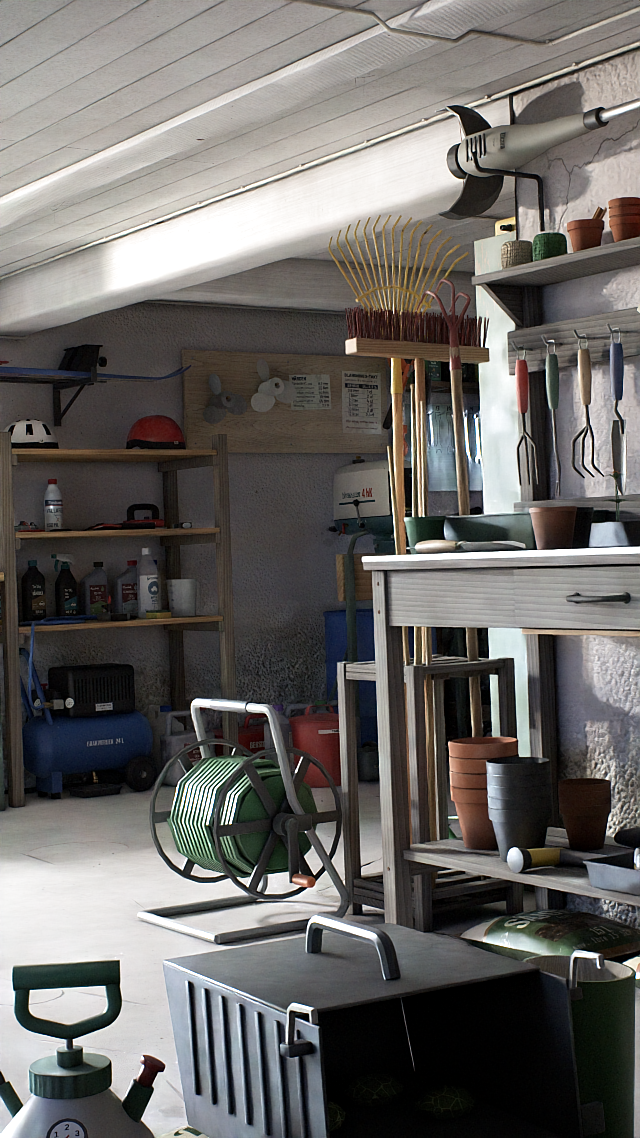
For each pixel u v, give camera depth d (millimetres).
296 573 7426
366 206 4527
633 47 3668
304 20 3434
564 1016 1787
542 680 3949
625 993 1902
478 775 3654
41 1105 1775
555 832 3871
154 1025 3213
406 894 3719
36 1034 3179
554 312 3949
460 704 7271
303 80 3778
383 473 7076
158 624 6538
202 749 4257
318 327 7513
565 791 3629
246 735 6907
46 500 6684
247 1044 1753
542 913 3657
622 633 3131
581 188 3861
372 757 6554
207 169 4709
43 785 6429
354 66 3686
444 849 3703
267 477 7351
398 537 3974
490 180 3992
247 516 7290
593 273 3803
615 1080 1898
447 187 4264
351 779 4129
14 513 6691
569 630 3245
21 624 6388
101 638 6890
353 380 7581
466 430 7880
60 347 6813
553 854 3443
